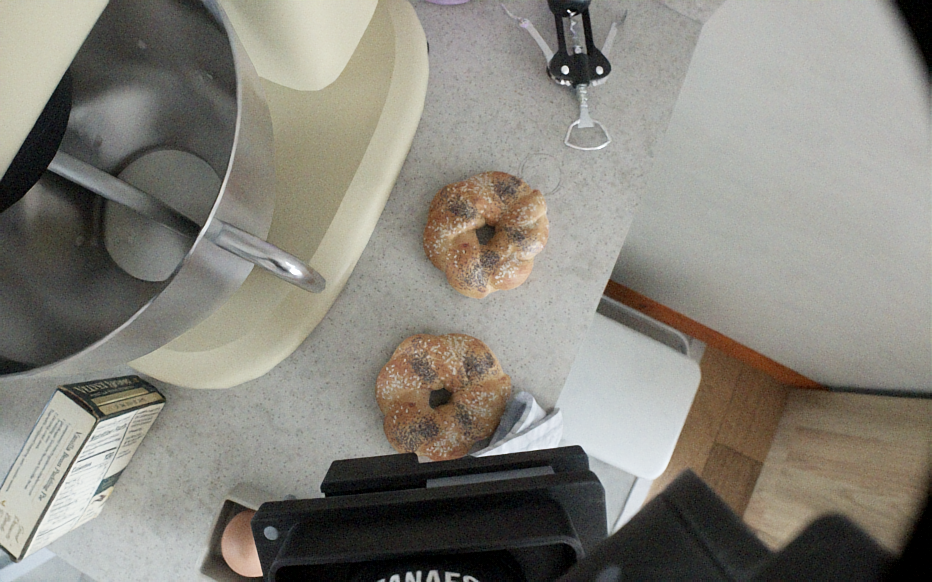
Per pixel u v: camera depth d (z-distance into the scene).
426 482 0.157
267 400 0.352
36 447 0.261
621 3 0.391
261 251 0.185
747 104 0.457
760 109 0.454
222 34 0.237
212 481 0.345
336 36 0.314
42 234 0.292
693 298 1.045
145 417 0.329
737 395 1.246
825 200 0.525
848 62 0.347
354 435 0.349
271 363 0.331
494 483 0.143
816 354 0.988
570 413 0.909
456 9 0.389
